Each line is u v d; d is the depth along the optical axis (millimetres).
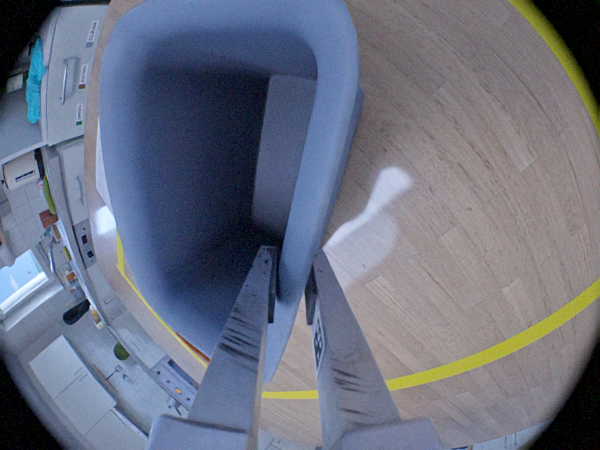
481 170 140
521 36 75
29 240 942
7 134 313
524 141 112
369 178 186
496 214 146
